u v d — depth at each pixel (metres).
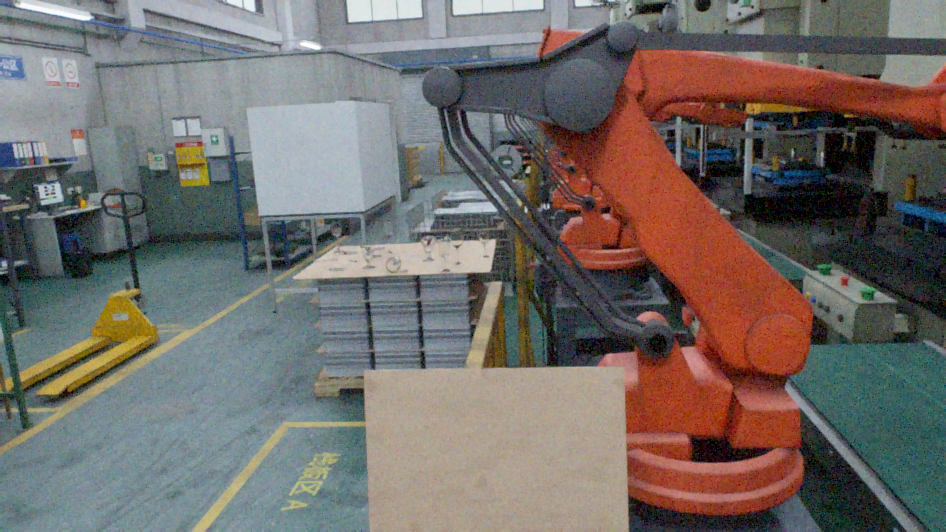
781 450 1.545
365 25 20.924
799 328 1.527
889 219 3.431
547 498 1.379
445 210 6.704
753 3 4.598
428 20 20.723
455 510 1.398
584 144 1.500
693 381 1.571
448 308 4.169
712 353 1.727
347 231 10.645
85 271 8.525
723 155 7.151
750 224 4.789
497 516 1.390
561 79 1.355
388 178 7.088
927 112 1.533
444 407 1.395
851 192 4.476
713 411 1.582
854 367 2.210
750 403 1.560
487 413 1.387
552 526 1.379
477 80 1.392
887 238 2.978
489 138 21.220
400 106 14.696
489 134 21.197
